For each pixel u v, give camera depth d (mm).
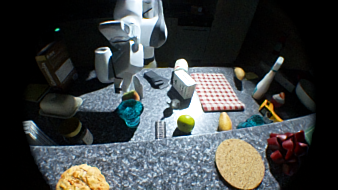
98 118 511
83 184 173
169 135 484
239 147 251
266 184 205
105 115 524
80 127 361
